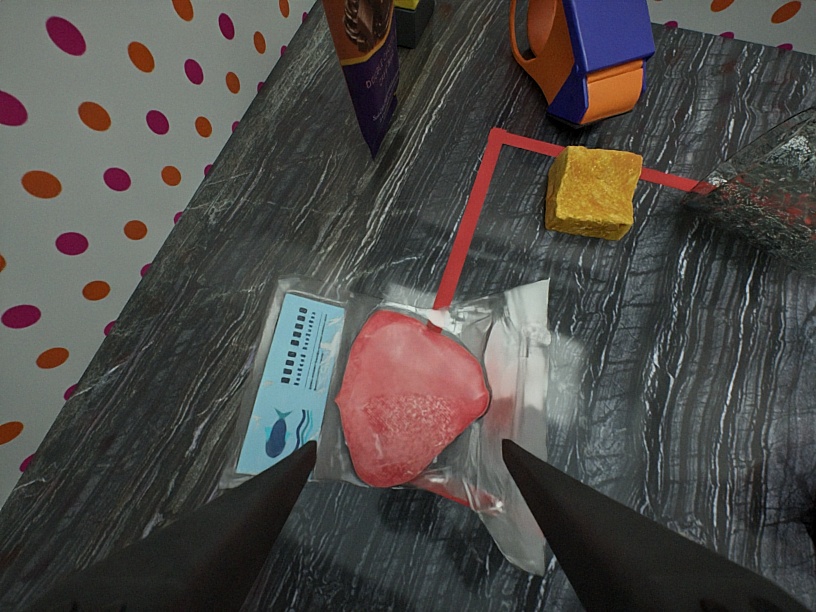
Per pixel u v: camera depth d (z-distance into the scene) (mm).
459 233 228
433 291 217
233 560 60
